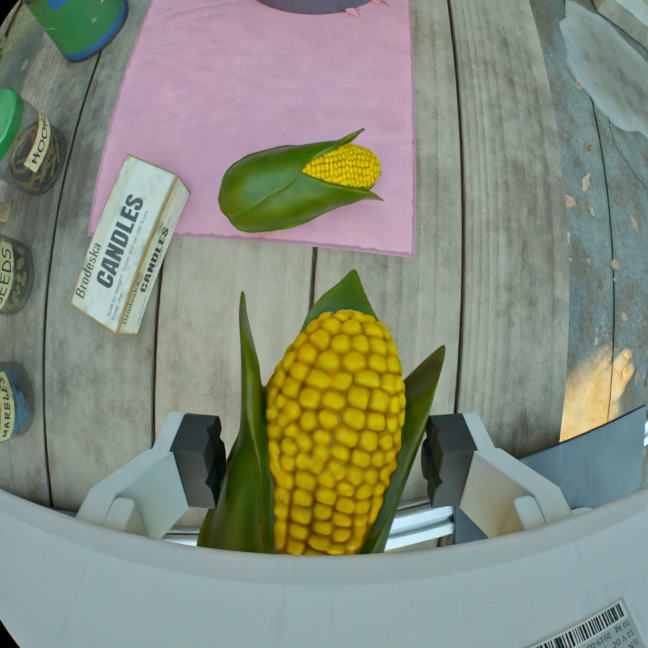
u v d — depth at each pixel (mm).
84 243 322
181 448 86
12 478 301
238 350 335
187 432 91
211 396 332
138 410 324
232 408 333
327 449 85
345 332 93
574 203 1254
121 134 328
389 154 354
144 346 326
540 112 377
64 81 320
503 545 53
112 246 281
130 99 329
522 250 366
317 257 346
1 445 300
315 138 347
